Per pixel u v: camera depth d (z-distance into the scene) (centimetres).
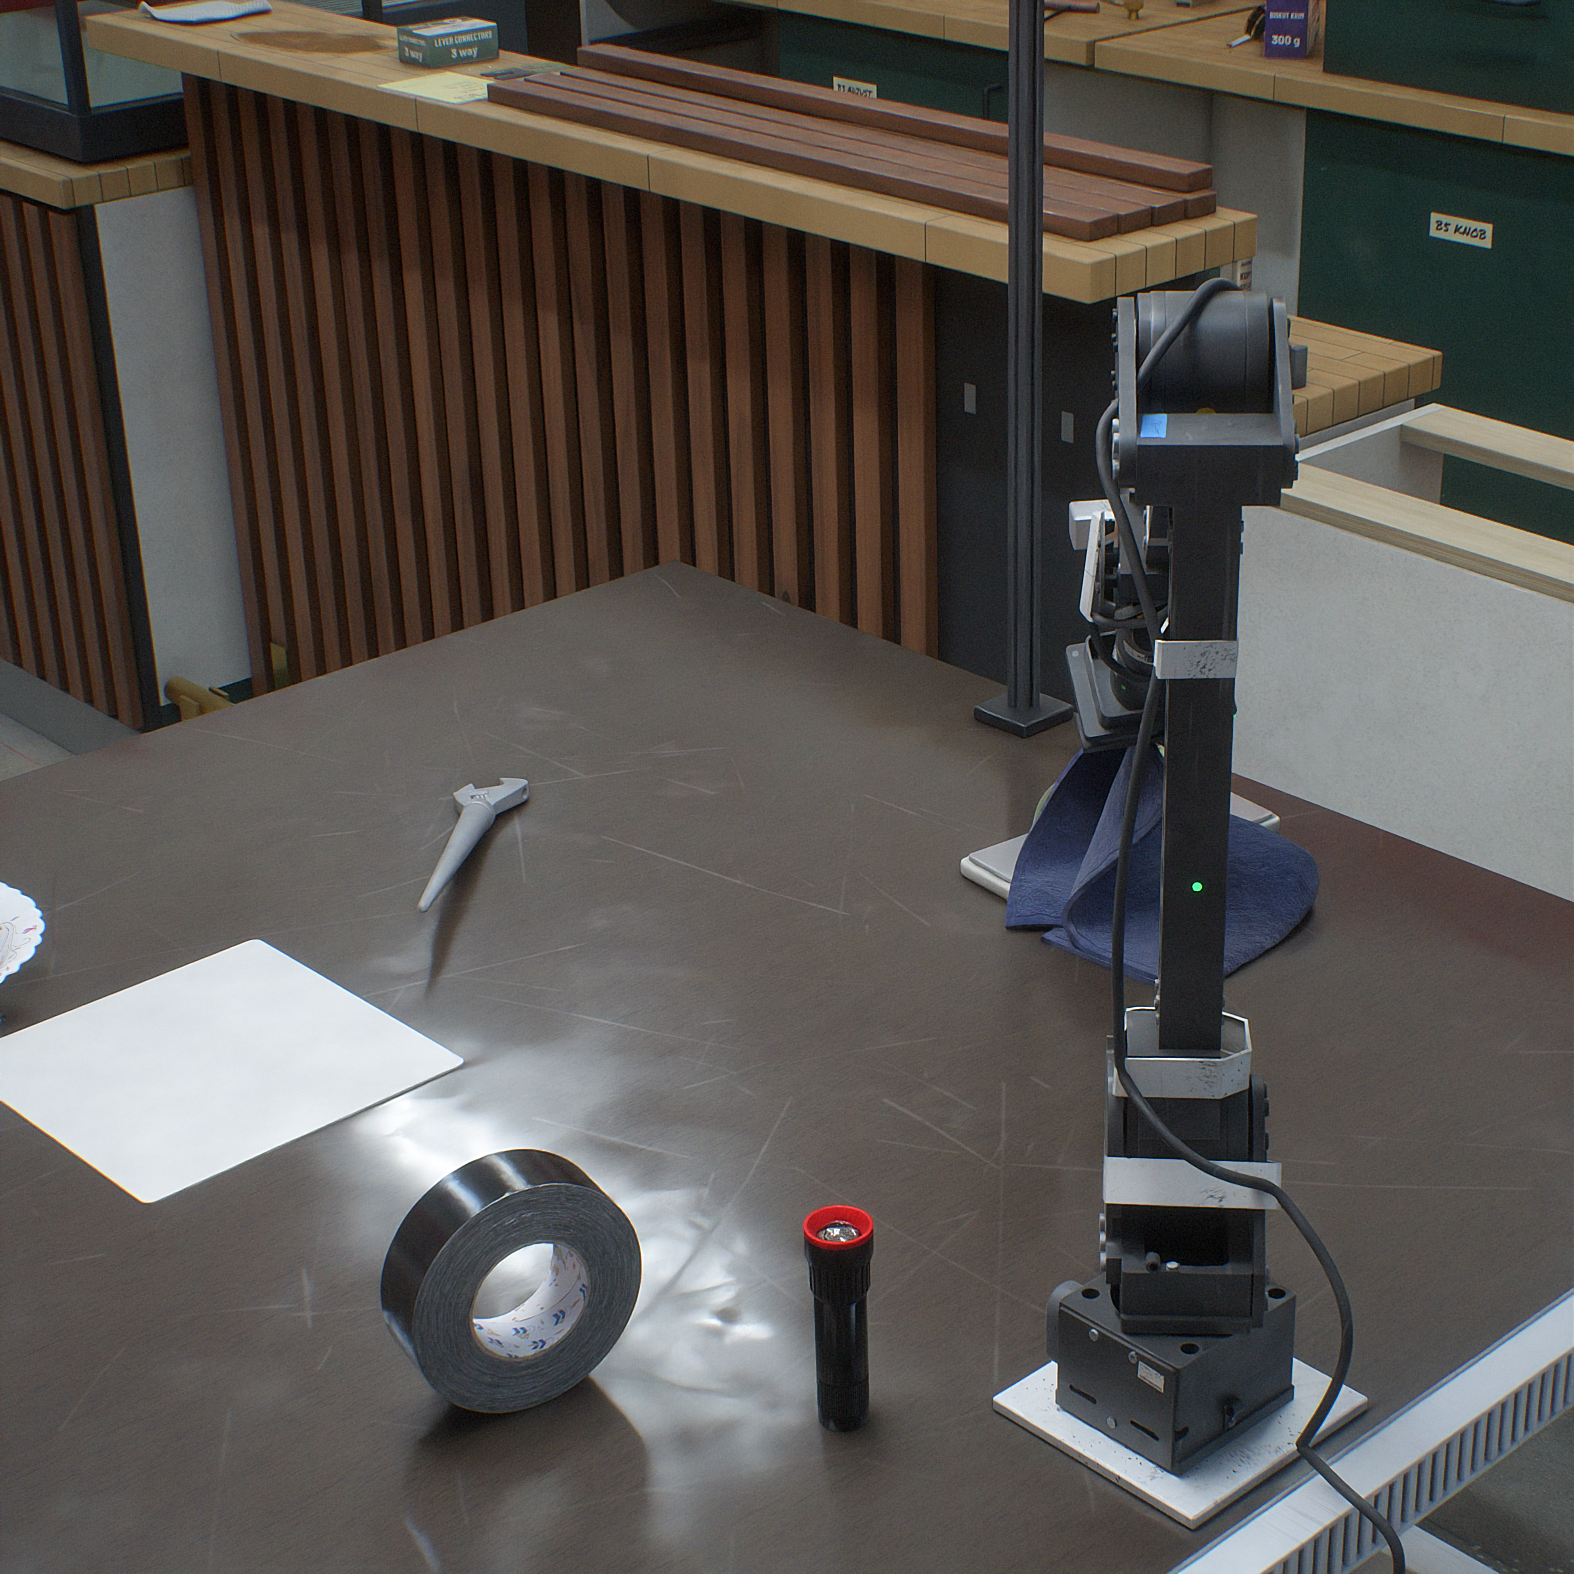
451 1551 150.0
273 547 418.3
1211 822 146.2
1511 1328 166.3
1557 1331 166.5
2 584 443.0
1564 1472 286.9
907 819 227.5
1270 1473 154.4
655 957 207.6
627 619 266.0
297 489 409.0
